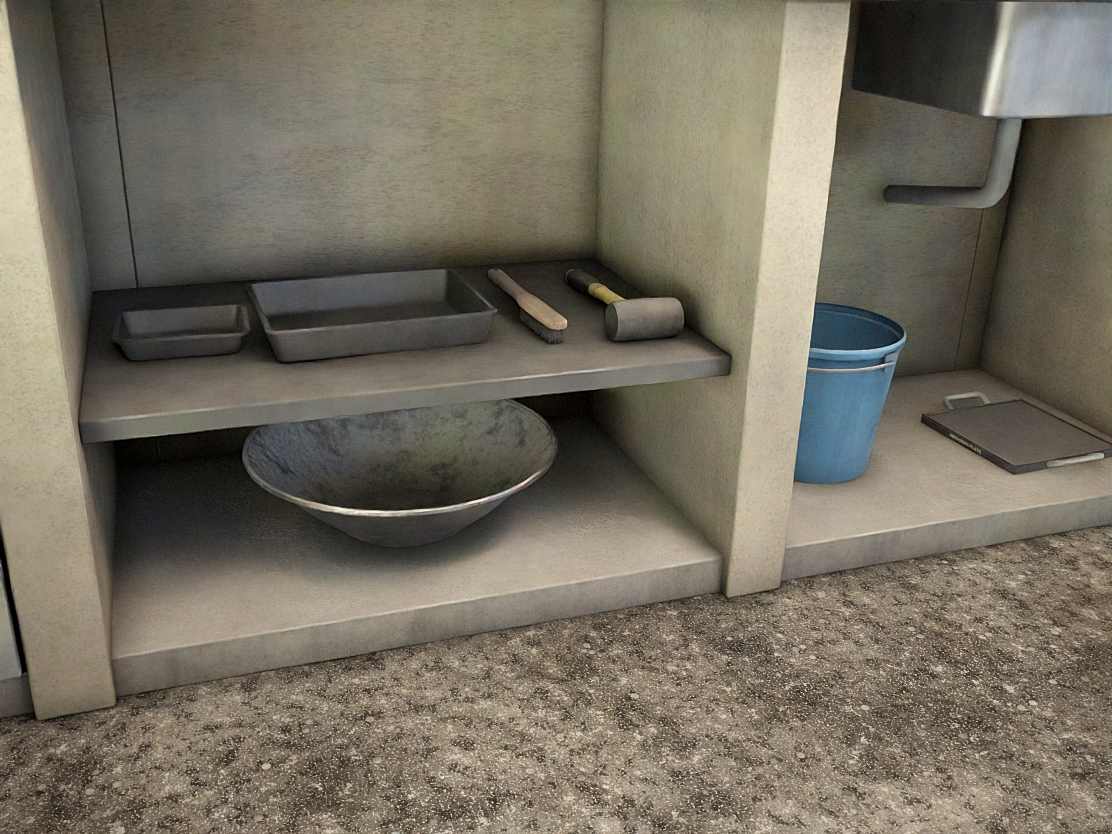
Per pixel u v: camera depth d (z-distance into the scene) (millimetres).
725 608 1587
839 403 1753
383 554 1584
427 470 1787
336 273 1829
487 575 1539
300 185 1756
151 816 1186
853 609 1593
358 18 1691
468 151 1825
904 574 1687
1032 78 1541
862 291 2193
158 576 1515
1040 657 1496
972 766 1292
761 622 1556
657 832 1182
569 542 1630
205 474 1805
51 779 1234
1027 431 2020
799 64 1326
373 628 1450
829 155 1387
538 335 1569
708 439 1610
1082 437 2001
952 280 2256
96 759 1265
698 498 1663
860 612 1586
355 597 1479
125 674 1357
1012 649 1512
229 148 1700
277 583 1506
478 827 1182
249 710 1351
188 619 1422
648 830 1185
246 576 1521
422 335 1486
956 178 2165
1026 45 1518
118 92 1621
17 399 1173
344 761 1272
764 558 1601
